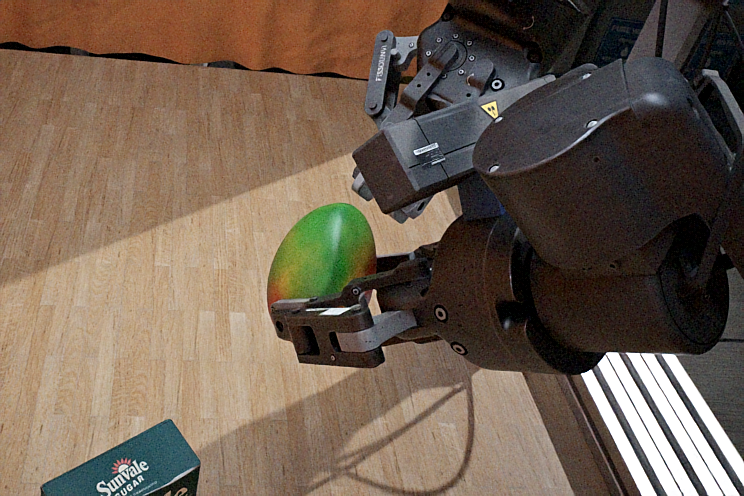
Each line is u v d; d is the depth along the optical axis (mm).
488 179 277
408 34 1275
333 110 1197
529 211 271
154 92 1165
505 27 444
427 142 315
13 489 627
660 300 271
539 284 309
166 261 869
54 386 713
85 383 720
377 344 341
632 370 784
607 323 288
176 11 1206
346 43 1266
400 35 1270
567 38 454
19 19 1207
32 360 733
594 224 262
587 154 253
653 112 247
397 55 490
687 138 248
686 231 289
